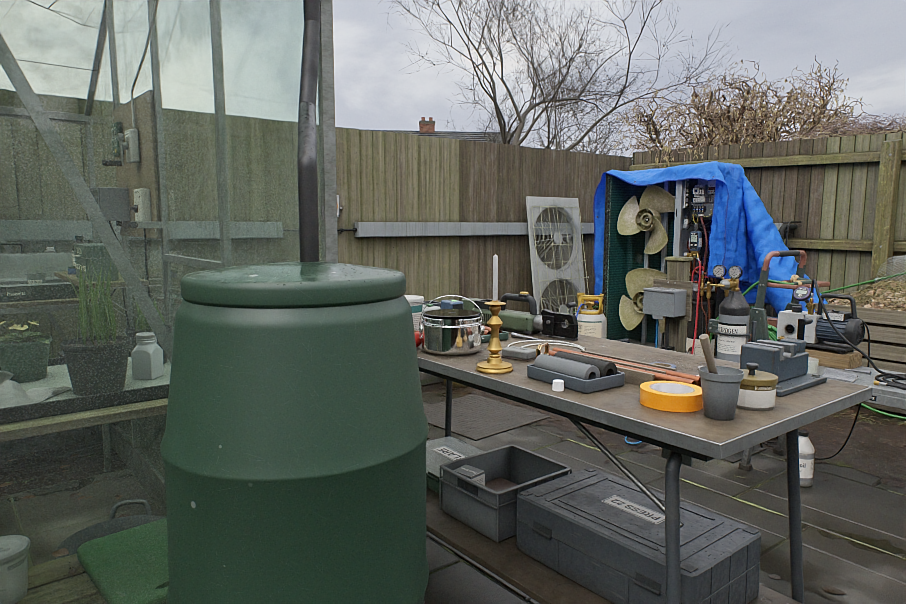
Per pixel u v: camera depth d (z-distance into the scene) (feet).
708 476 9.722
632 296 17.167
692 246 15.399
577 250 19.573
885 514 8.553
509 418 12.390
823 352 9.702
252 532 2.869
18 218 11.303
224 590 2.930
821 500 8.942
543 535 5.253
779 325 10.178
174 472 3.019
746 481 9.556
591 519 5.027
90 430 11.042
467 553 5.540
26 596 4.562
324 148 4.410
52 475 9.708
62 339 10.777
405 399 3.209
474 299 7.413
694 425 3.681
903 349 12.750
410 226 16.078
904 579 7.023
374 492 3.032
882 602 6.597
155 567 4.736
